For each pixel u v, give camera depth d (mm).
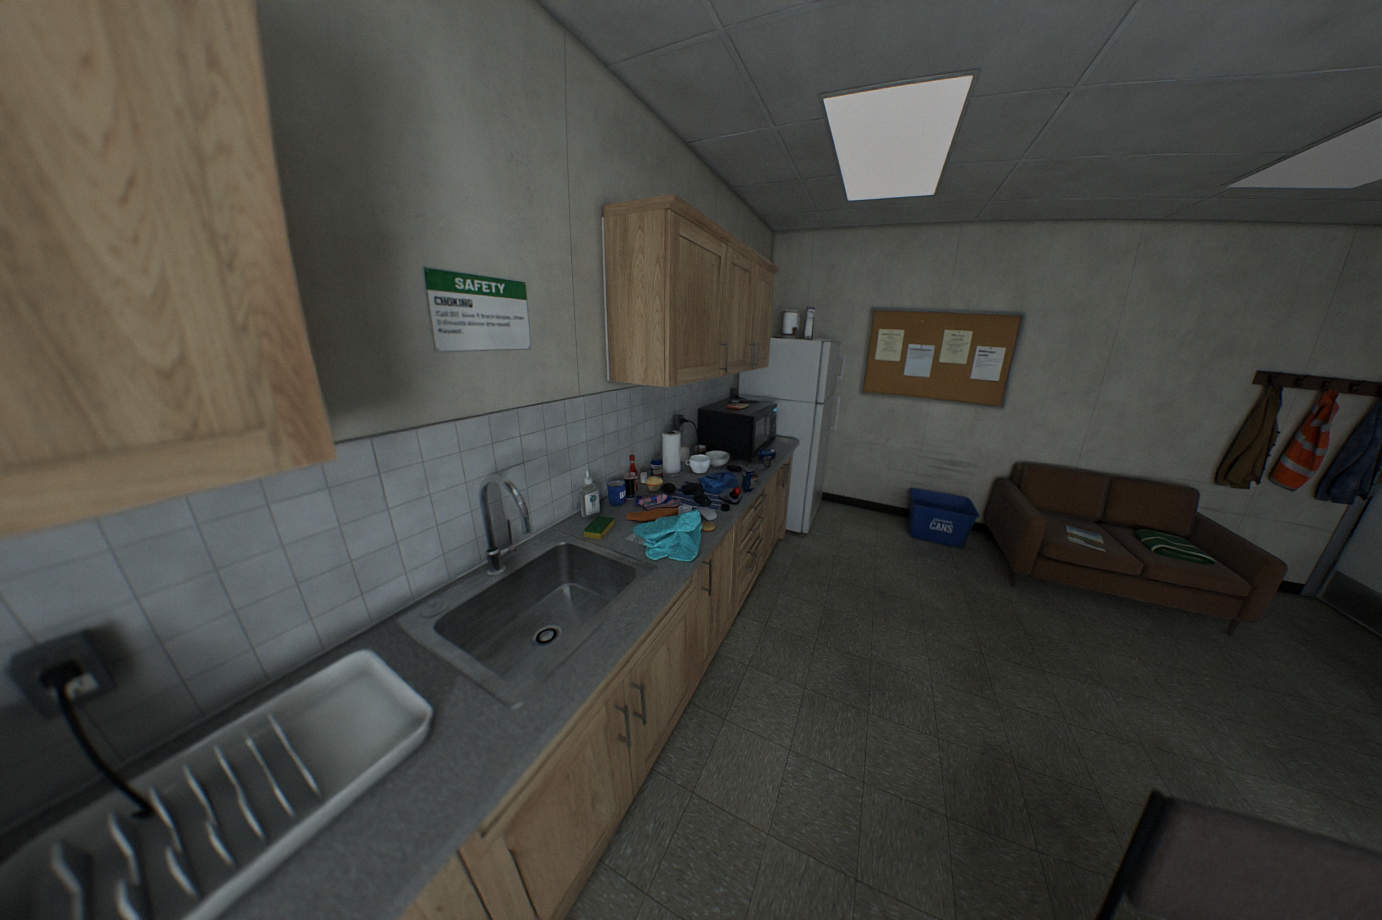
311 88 599
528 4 944
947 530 2911
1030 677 1732
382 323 788
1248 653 1821
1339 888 493
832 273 3172
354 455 770
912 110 1403
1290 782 1187
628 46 1148
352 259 717
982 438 2996
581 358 1386
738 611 1950
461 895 537
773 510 2431
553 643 1026
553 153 1123
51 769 421
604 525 1328
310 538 711
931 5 928
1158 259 2272
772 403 2552
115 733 471
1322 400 1992
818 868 1040
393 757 547
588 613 1152
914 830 1137
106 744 463
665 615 1137
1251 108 1109
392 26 687
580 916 905
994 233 2631
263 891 385
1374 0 701
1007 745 1411
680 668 1325
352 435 765
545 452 1284
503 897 624
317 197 645
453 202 882
